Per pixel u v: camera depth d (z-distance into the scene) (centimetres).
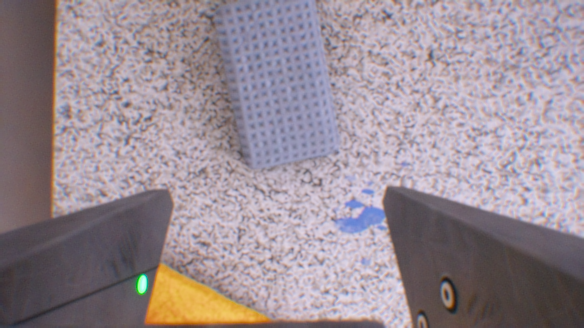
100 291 8.2
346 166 24.8
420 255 10.2
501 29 23.6
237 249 25.6
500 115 24.1
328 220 25.2
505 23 23.6
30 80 36.1
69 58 24.8
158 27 24.4
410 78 24.1
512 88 23.9
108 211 9.1
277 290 25.8
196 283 24.6
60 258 6.7
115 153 25.3
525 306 5.8
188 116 24.9
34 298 6.0
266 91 22.5
